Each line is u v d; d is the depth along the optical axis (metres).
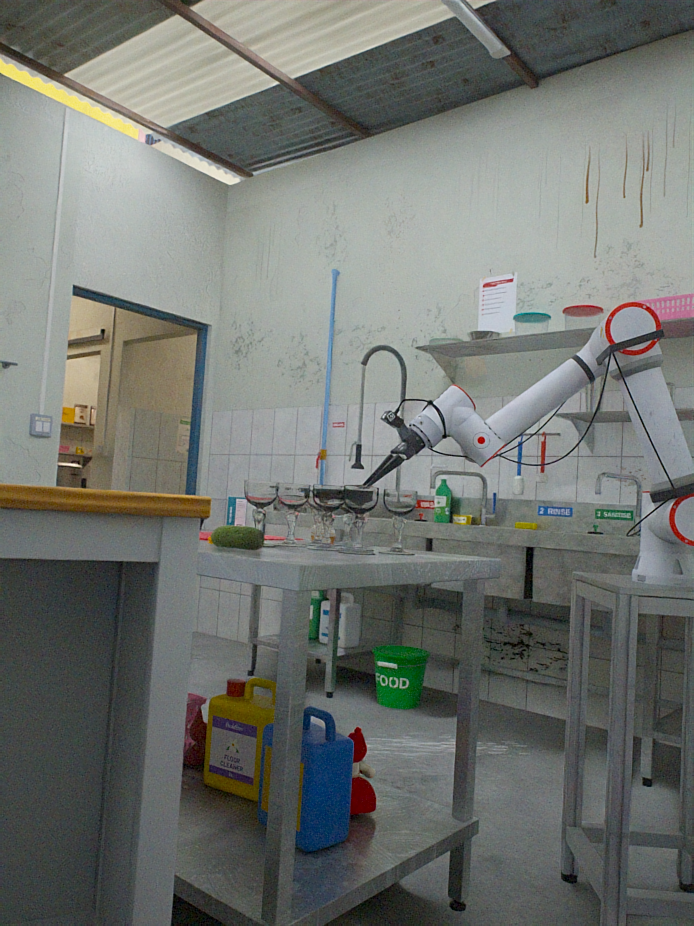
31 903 1.153
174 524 0.957
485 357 3.835
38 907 1.157
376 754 2.764
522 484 3.582
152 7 3.497
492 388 3.794
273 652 4.528
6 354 4.054
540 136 3.744
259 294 4.962
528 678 3.466
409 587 3.622
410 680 3.412
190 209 5.003
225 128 4.645
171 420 6.383
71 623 1.189
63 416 8.601
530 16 3.325
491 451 1.686
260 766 1.641
